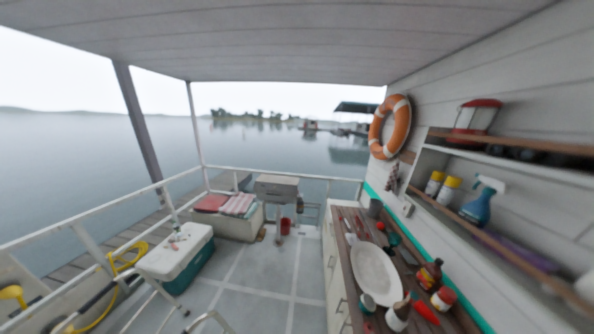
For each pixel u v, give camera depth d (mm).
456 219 457
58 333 425
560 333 299
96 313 915
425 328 491
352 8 462
